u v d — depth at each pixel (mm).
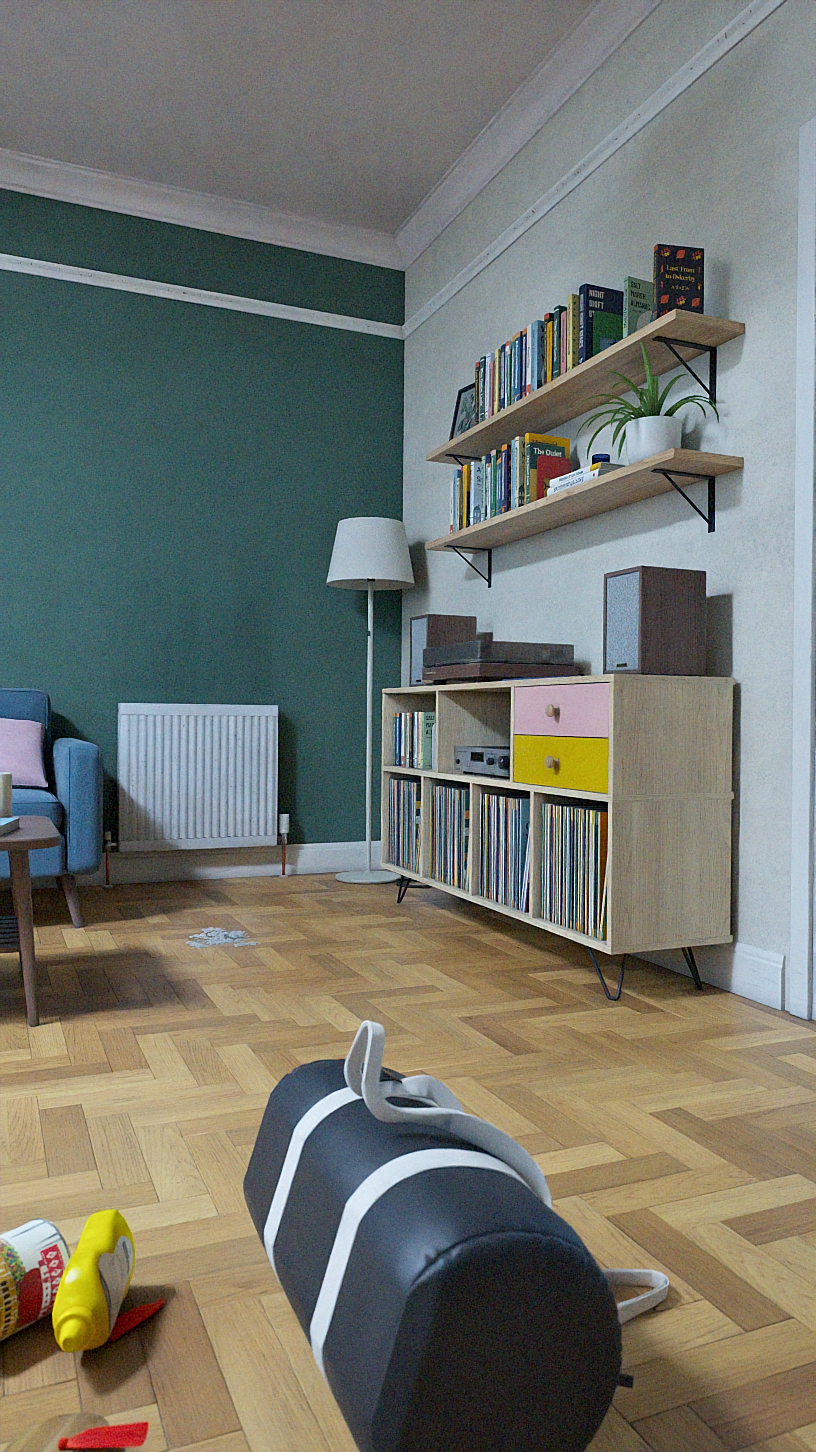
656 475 2622
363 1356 848
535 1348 851
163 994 2465
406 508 4546
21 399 3926
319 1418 979
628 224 2991
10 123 3638
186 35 3159
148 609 4128
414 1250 852
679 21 2777
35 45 3213
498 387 3350
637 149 2952
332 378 4444
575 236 3259
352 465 4485
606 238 3096
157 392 4137
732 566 2564
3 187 3887
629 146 2989
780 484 2412
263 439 4319
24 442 3932
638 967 2782
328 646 4445
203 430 4215
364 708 4516
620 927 2385
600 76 3133
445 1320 821
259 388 4311
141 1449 935
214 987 2533
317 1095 1170
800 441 2331
